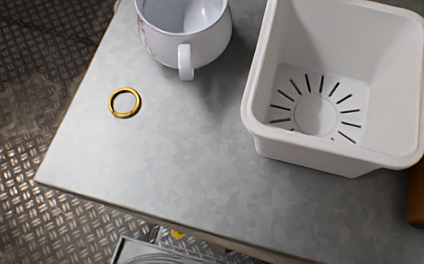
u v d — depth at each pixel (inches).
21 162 50.17
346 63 17.69
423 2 20.96
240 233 15.73
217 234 15.73
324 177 16.87
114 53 18.46
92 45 57.43
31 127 52.04
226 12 16.74
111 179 16.19
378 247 15.90
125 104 17.51
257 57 13.60
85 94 17.56
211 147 17.03
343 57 17.39
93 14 59.49
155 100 17.69
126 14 19.34
